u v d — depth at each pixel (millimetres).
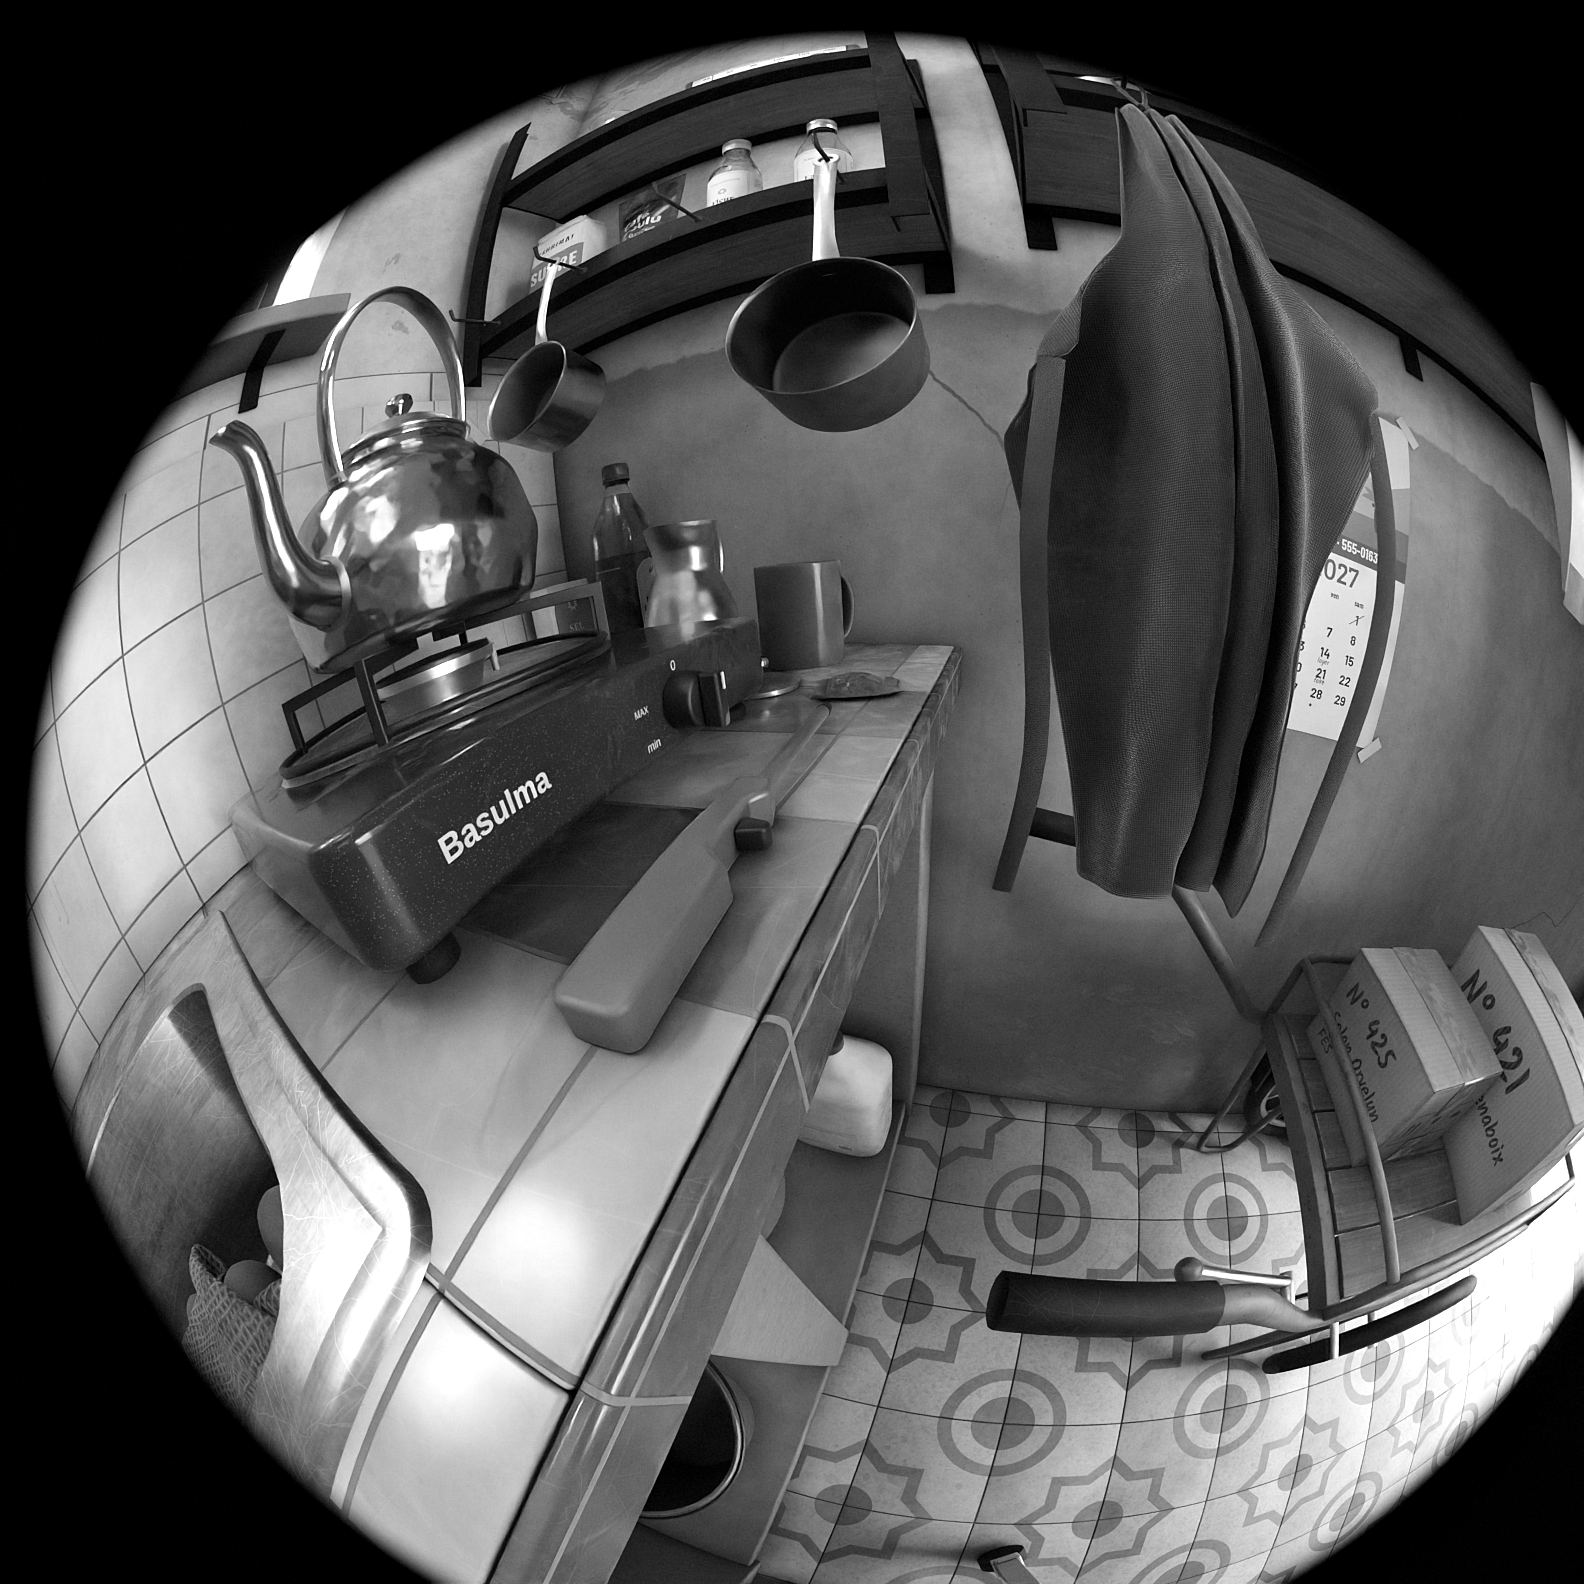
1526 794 301
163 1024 81
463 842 133
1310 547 144
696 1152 98
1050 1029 826
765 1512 298
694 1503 215
